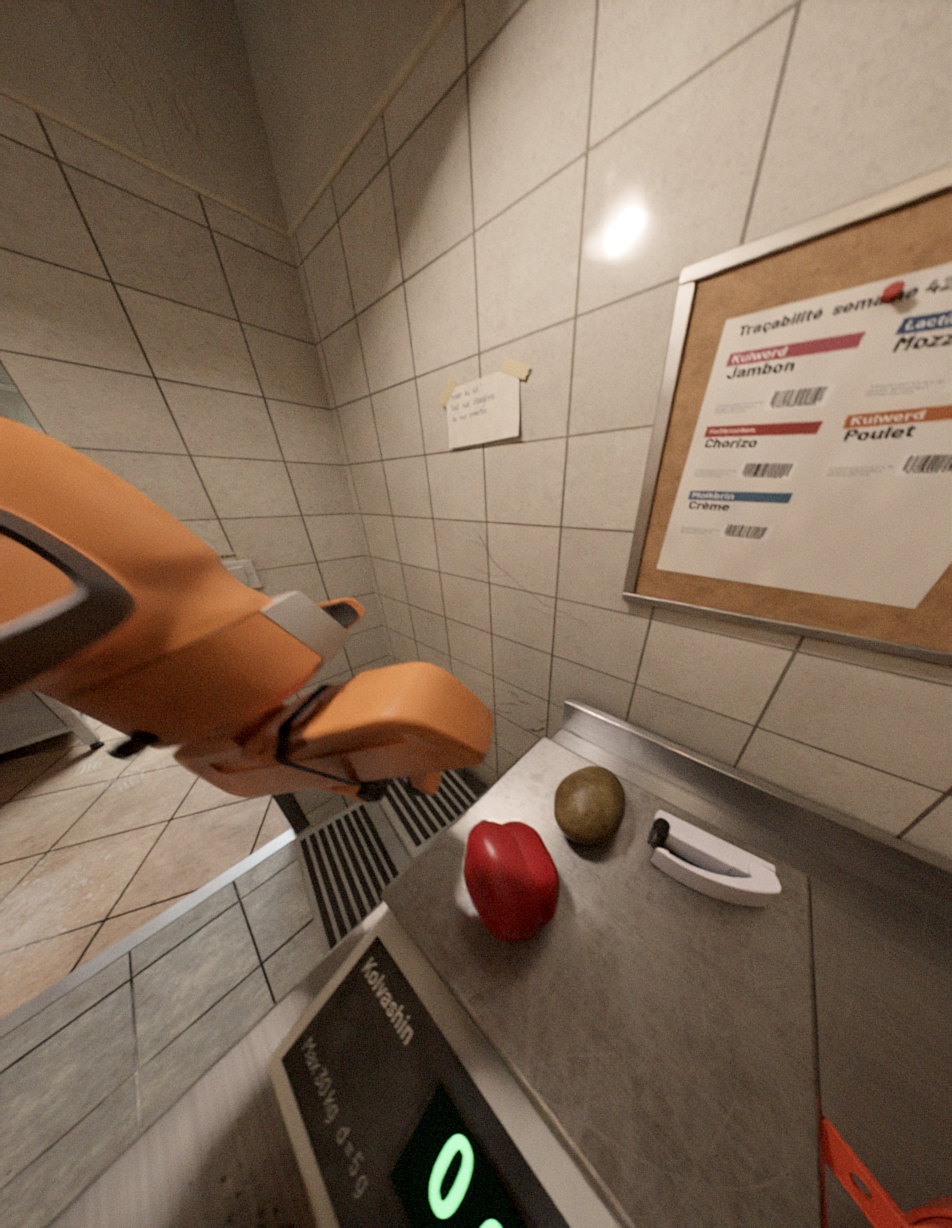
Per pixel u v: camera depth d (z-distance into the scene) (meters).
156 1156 0.205
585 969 0.237
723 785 0.416
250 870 0.964
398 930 0.269
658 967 0.238
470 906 0.274
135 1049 0.653
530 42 0.290
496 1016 0.216
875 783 0.339
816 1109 0.183
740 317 0.266
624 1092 0.188
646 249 0.293
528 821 0.345
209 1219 0.187
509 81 0.309
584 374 0.366
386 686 0.167
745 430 0.291
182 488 0.589
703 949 0.248
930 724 0.294
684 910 0.271
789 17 0.208
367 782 0.199
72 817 1.124
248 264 0.564
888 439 0.242
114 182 0.448
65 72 0.403
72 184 0.426
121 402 0.509
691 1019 0.214
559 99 0.292
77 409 0.482
